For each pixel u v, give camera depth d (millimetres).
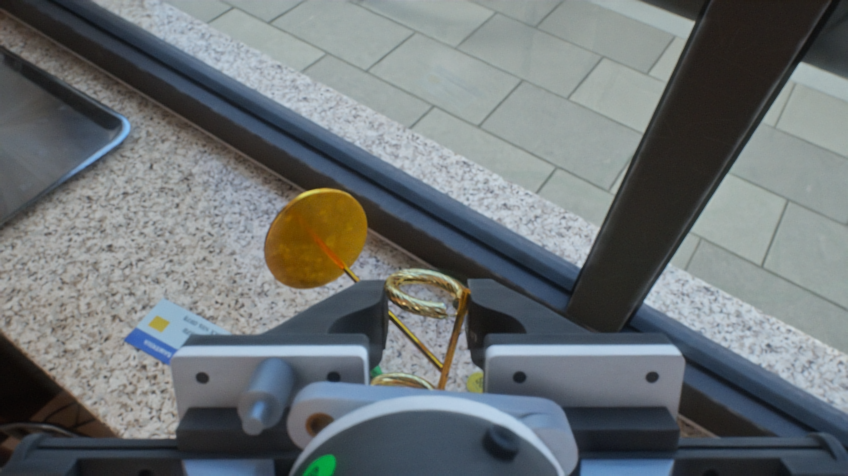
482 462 93
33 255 628
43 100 770
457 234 614
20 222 653
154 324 585
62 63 823
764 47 314
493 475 91
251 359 131
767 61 317
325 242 253
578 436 127
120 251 637
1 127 736
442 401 106
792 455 126
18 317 583
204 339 138
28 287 604
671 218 419
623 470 123
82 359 560
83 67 821
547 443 111
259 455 128
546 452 108
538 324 167
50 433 1244
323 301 186
